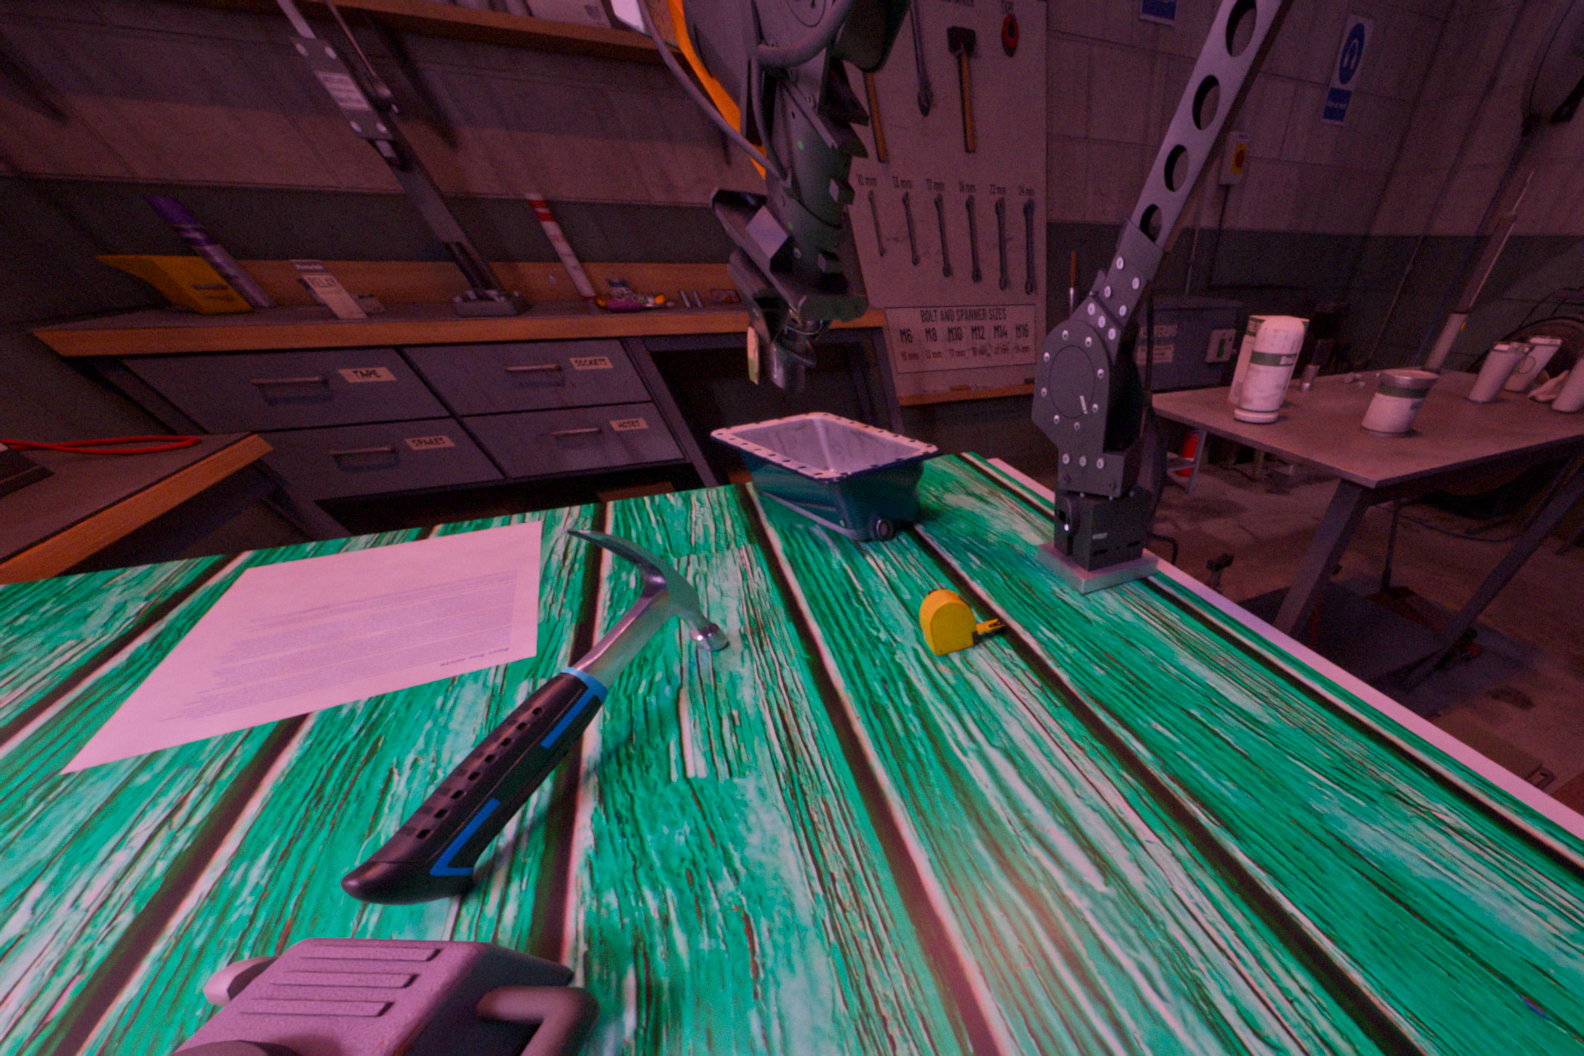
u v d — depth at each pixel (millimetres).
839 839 287
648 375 1506
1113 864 279
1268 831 296
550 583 493
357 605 457
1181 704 378
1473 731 1404
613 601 470
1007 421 2636
